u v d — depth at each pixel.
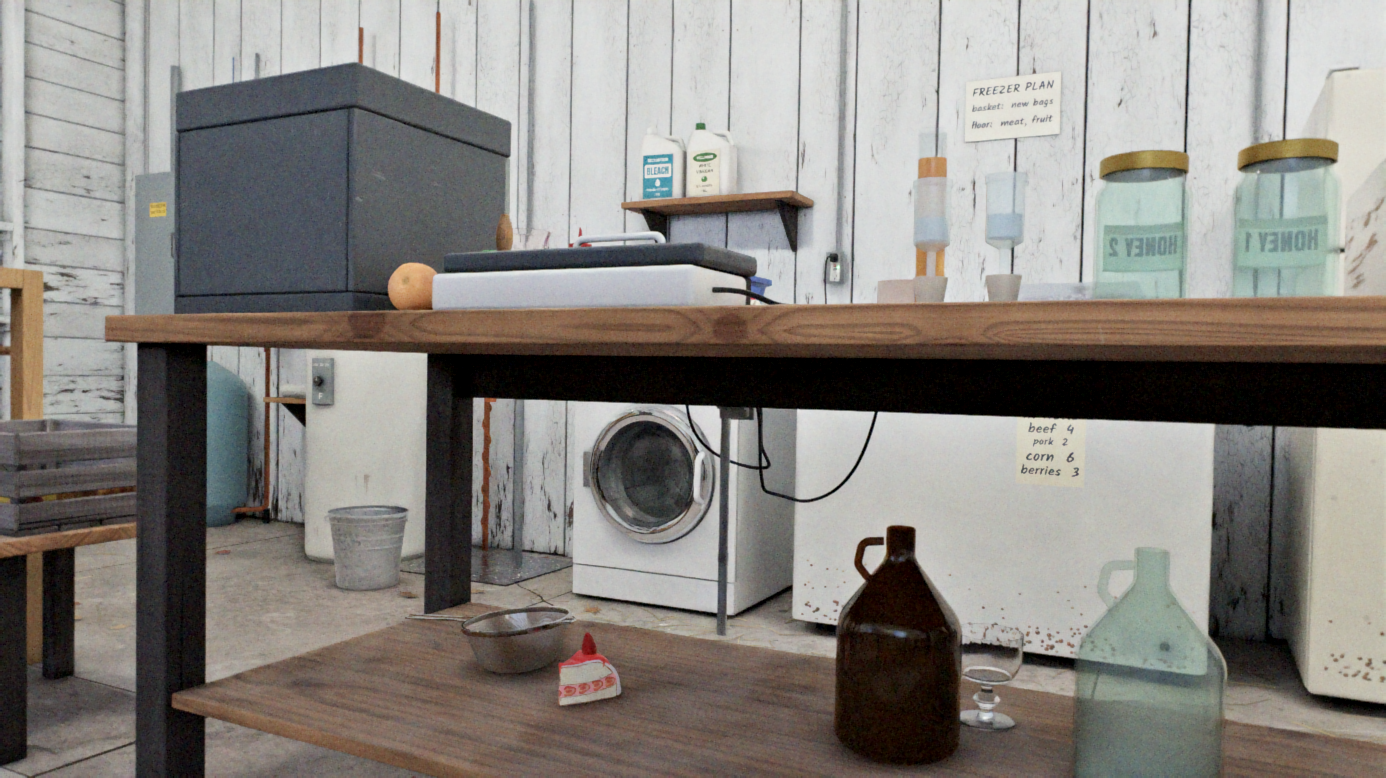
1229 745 1.324
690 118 3.755
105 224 5.151
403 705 1.420
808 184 3.544
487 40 4.190
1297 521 2.617
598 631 1.842
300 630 2.842
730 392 1.756
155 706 1.455
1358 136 2.246
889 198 3.411
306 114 1.311
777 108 3.595
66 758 1.902
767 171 3.616
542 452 4.092
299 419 4.603
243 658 2.562
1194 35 2.976
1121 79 3.070
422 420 3.947
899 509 2.765
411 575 3.619
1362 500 2.253
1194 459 2.427
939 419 2.710
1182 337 0.803
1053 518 2.579
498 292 1.181
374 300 1.309
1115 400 1.469
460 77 4.260
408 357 3.869
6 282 2.427
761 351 1.274
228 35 4.924
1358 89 2.244
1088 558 2.542
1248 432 2.927
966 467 2.679
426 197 1.393
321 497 3.819
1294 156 0.795
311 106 1.304
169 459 1.441
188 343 1.446
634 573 3.208
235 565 3.740
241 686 1.491
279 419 4.801
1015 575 2.625
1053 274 3.171
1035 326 0.855
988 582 2.657
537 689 1.502
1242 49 2.919
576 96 3.989
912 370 1.607
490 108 4.188
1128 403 1.461
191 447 1.473
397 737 1.297
